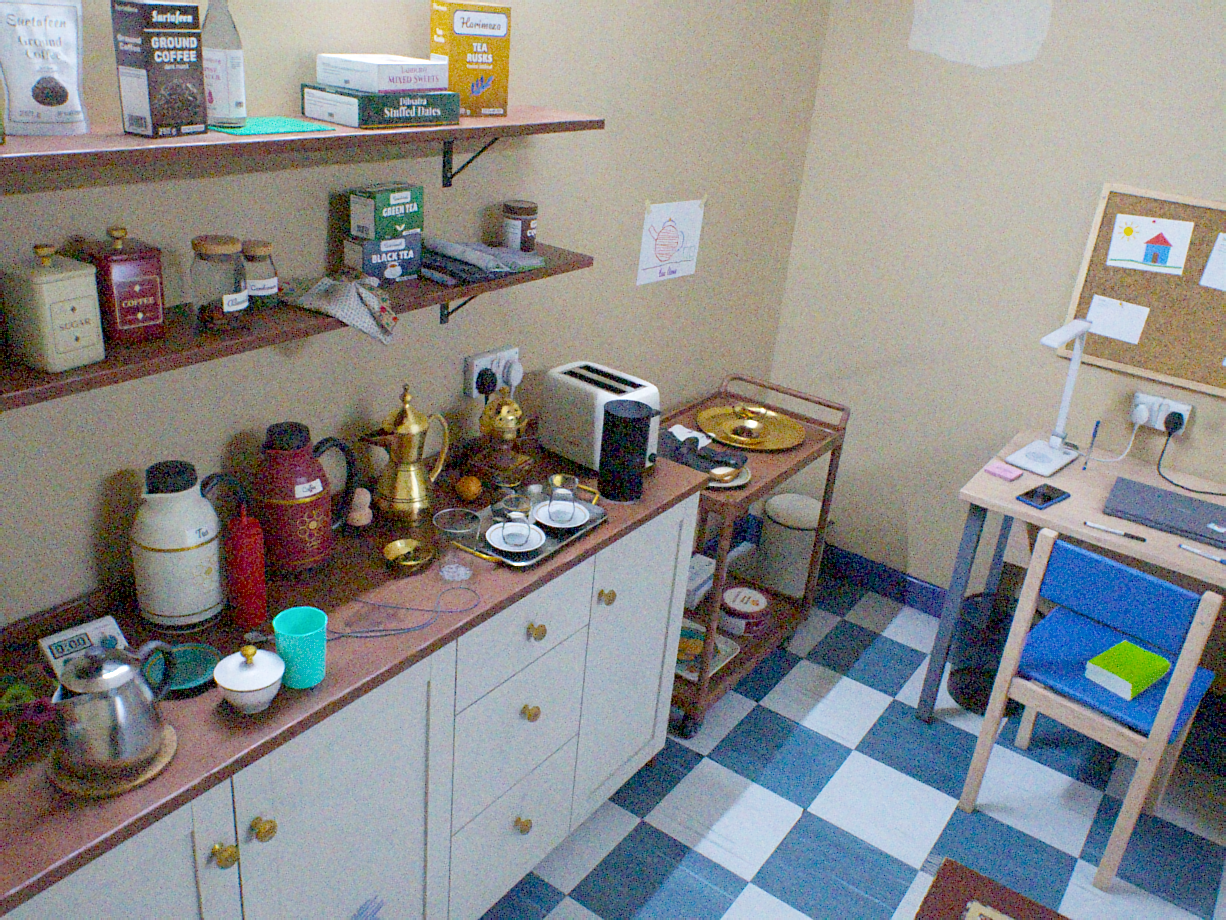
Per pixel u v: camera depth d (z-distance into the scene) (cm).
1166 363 285.3
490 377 222.7
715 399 313.7
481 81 184.2
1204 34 259.4
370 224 175.2
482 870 205.7
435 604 174.2
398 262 182.8
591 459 225.5
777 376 358.8
